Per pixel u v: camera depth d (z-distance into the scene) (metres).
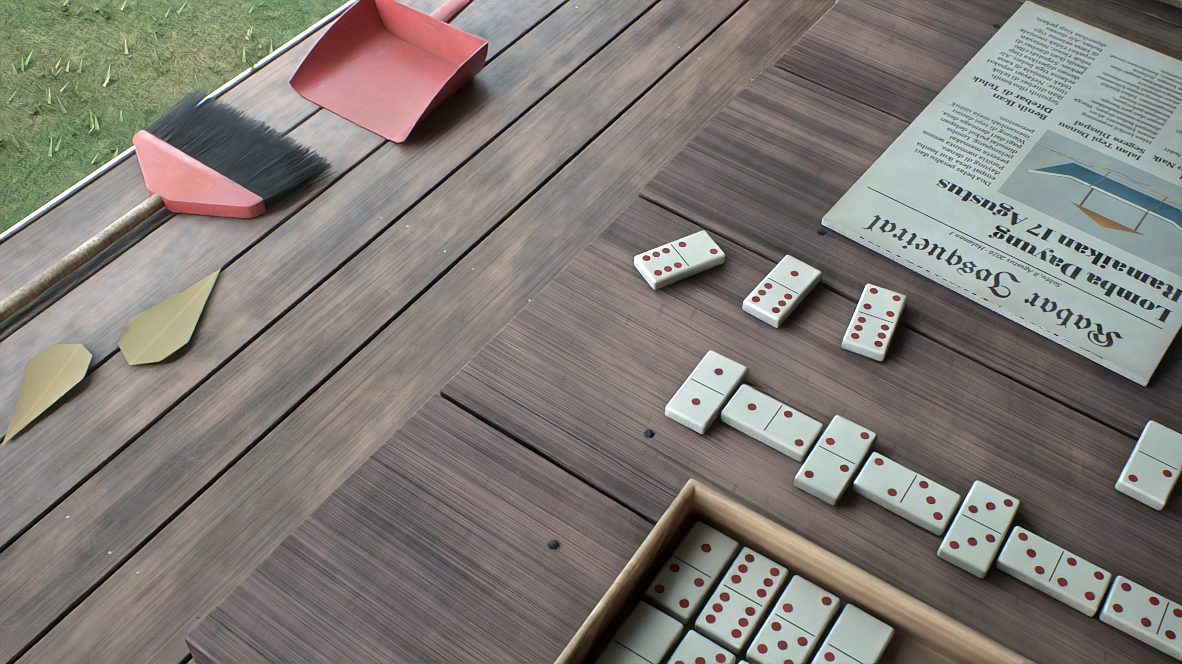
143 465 1.506
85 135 1.902
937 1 0.900
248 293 1.696
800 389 0.658
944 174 0.765
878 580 0.549
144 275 1.713
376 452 0.624
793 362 0.671
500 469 0.619
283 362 1.618
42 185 1.826
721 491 0.614
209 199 1.773
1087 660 0.559
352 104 1.965
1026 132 0.794
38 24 2.085
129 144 1.891
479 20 2.128
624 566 0.585
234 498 1.478
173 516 1.463
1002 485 0.621
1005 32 0.866
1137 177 0.768
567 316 0.688
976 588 0.582
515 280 1.726
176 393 1.580
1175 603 0.570
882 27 0.877
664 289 0.704
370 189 1.840
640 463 0.624
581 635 0.527
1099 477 0.626
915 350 0.679
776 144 0.790
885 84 0.834
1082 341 0.677
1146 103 0.817
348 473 1.506
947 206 0.746
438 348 1.640
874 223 0.735
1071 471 0.628
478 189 1.847
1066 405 0.659
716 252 0.712
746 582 0.566
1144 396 0.661
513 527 0.597
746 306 0.689
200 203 1.771
